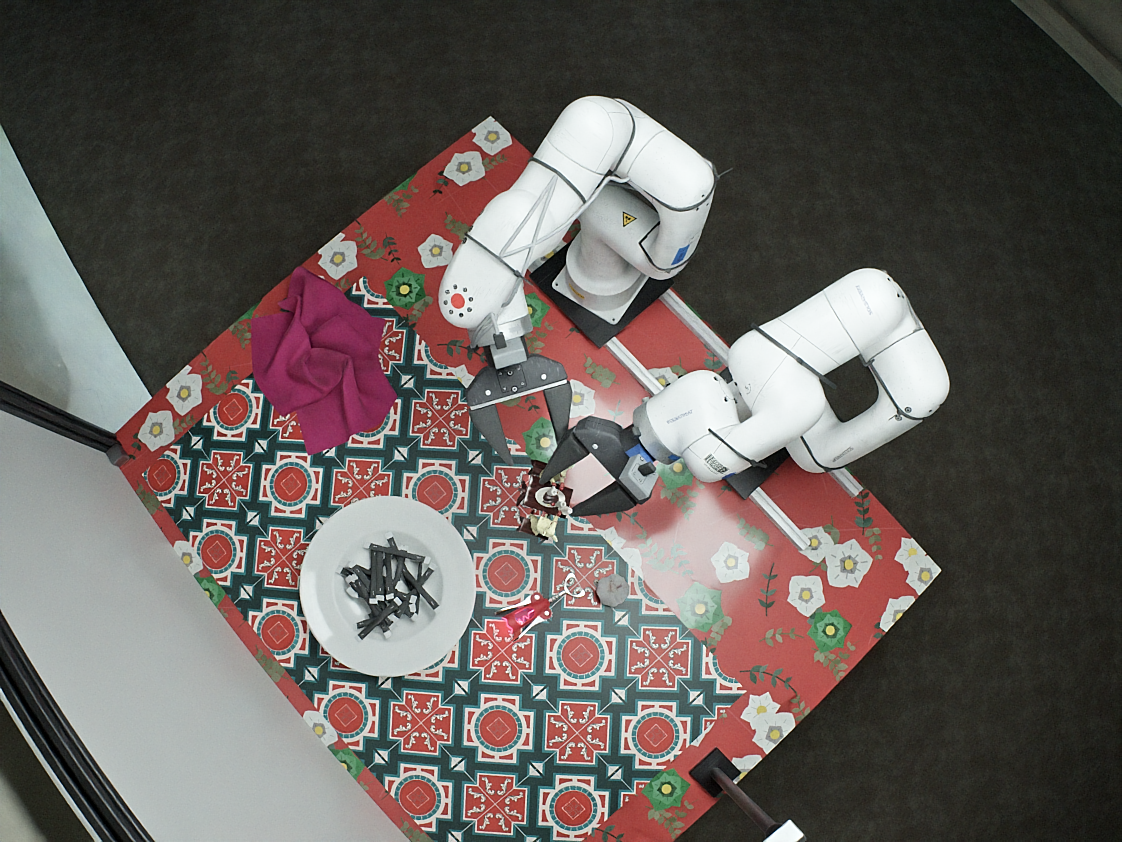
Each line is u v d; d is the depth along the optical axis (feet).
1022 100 8.049
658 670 4.120
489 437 3.281
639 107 7.952
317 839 3.060
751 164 7.797
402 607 4.046
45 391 4.746
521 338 3.201
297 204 7.732
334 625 4.076
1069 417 7.189
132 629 3.077
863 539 4.273
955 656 6.694
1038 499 7.008
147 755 2.440
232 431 4.422
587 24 8.211
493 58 8.110
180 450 4.399
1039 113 8.013
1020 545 6.912
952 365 7.313
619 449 3.128
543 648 4.150
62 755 1.900
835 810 6.405
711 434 2.870
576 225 4.699
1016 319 7.423
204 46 8.253
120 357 7.160
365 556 4.230
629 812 3.958
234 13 8.359
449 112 7.954
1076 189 7.785
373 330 4.522
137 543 3.832
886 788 6.437
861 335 2.664
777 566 4.246
